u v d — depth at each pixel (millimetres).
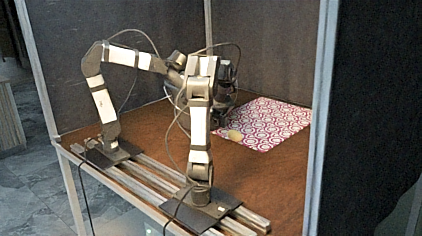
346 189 739
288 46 1910
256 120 1788
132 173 1378
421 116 1080
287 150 1501
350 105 639
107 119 1390
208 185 1076
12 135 3300
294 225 1076
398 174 1045
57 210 2581
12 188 2873
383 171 899
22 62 6381
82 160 1501
